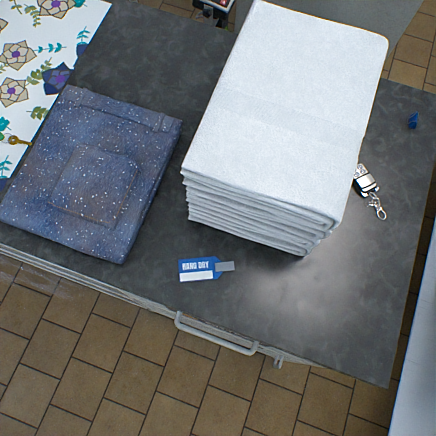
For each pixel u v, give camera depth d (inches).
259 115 23.23
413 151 32.93
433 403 57.27
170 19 36.88
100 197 27.88
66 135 30.87
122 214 28.87
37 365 66.26
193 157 22.23
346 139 22.84
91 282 53.83
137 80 34.63
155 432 63.42
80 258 29.47
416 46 89.29
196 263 29.41
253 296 28.83
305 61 24.45
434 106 34.39
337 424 64.32
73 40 35.84
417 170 32.37
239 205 24.25
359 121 23.25
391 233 30.59
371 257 29.94
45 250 29.62
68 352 67.01
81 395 64.93
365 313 28.60
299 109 23.35
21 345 67.22
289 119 23.18
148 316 69.16
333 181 21.88
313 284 29.20
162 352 67.30
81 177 28.32
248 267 29.51
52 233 28.41
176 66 35.19
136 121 31.34
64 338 67.72
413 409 56.96
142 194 29.44
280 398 65.38
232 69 24.22
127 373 66.14
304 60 24.47
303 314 28.49
